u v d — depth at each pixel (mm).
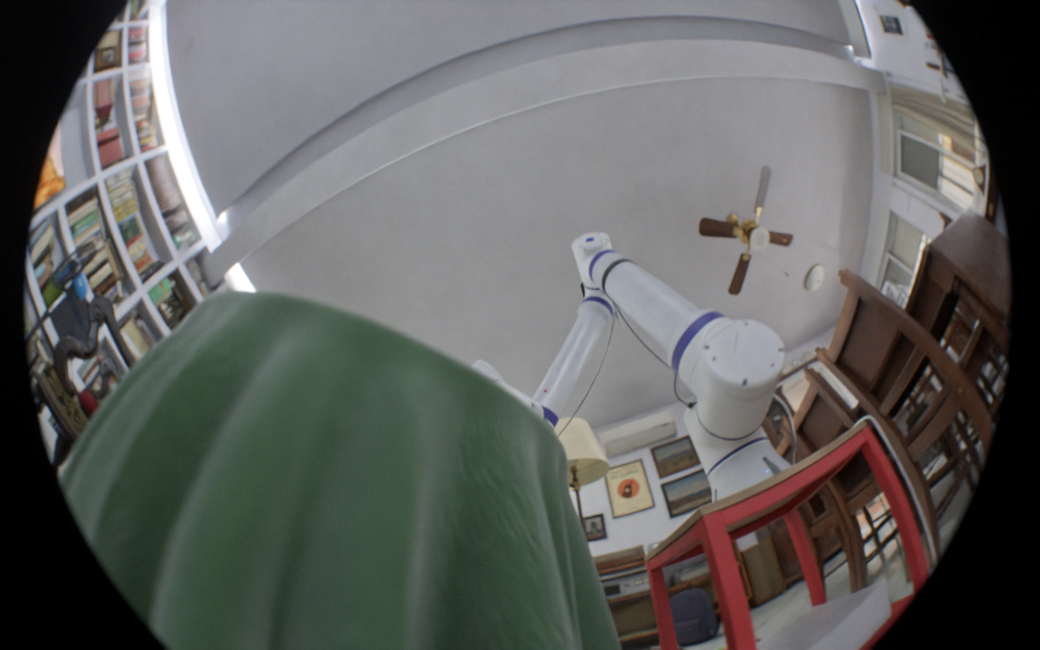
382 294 2318
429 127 1457
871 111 1203
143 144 890
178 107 1079
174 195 1372
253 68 1162
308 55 1230
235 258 1755
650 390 3055
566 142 1777
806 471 286
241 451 127
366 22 1182
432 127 1458
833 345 643
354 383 251
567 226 2087
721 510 296
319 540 133
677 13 1174
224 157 1482
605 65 1286
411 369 283
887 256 1772
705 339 483
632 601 1645
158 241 1281
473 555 197
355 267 2180
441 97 1370
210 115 1251
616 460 2927
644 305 677
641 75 1306
